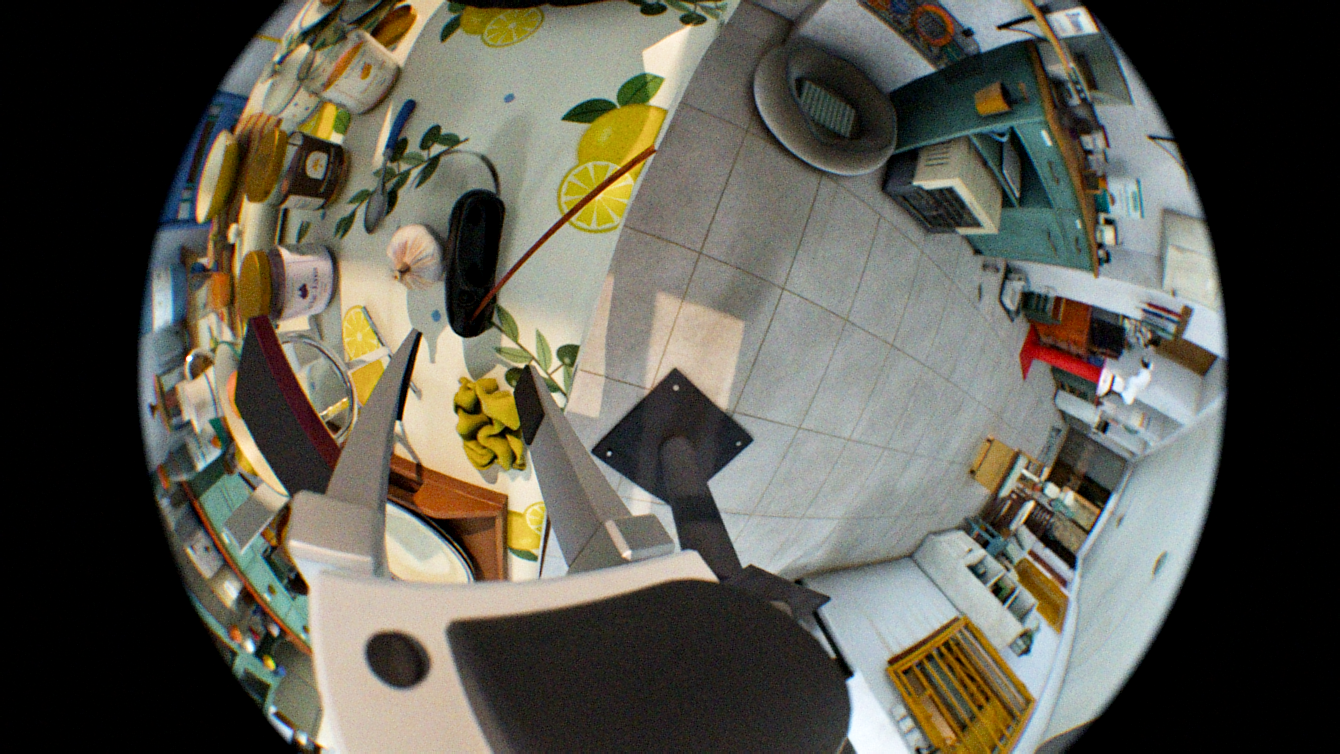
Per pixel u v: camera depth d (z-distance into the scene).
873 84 0.665
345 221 0.159
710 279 1.008
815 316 1.118
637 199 0.886
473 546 0.284
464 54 0.135
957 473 1.791
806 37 0.639
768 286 1.050
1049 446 2.849
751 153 0.891
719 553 0.612
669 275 0.981
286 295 0.105
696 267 0.988
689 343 1.063
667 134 0.829
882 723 0.592
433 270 0.179
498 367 0.239
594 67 0.173
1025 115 0.276
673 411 1.116
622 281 0.960
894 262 1.112
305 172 0.085
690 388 1.101
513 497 0.280
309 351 0.166
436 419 0.240
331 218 0.151
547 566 1.282
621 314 0.992
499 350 0.235
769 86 0.684
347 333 0.192
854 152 0.781
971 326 1.336
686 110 0.808
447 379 0.232
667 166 0.866
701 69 0.755
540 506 0.289
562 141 0.193
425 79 0.133
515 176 0.195
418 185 0.174
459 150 0.174
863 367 1.237
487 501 0.255
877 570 1.848
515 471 0.272
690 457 1.004
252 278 0.066
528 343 0.239
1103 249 0.344
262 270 0.072
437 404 0.237
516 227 0.209
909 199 0.934
